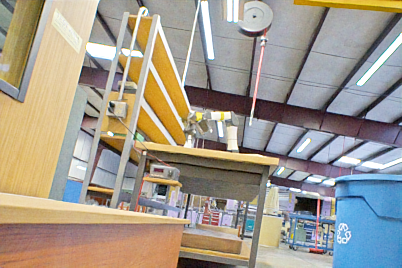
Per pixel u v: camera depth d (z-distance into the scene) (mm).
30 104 1071
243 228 4142
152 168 1835
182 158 2030
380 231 1828
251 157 1942
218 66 10161
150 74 2341
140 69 2282
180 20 8146
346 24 6894
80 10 1269
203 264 2678
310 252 6406
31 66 1035
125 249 536
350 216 1981
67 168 4035
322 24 6892
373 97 9861
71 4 1204
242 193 2647
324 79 9430
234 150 2432
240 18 3524
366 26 6824
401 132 11066
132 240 567
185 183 2502
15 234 256
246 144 19015
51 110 1189
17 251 262
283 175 26059
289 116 11438
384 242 1808
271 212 10050
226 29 8074
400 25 6572
